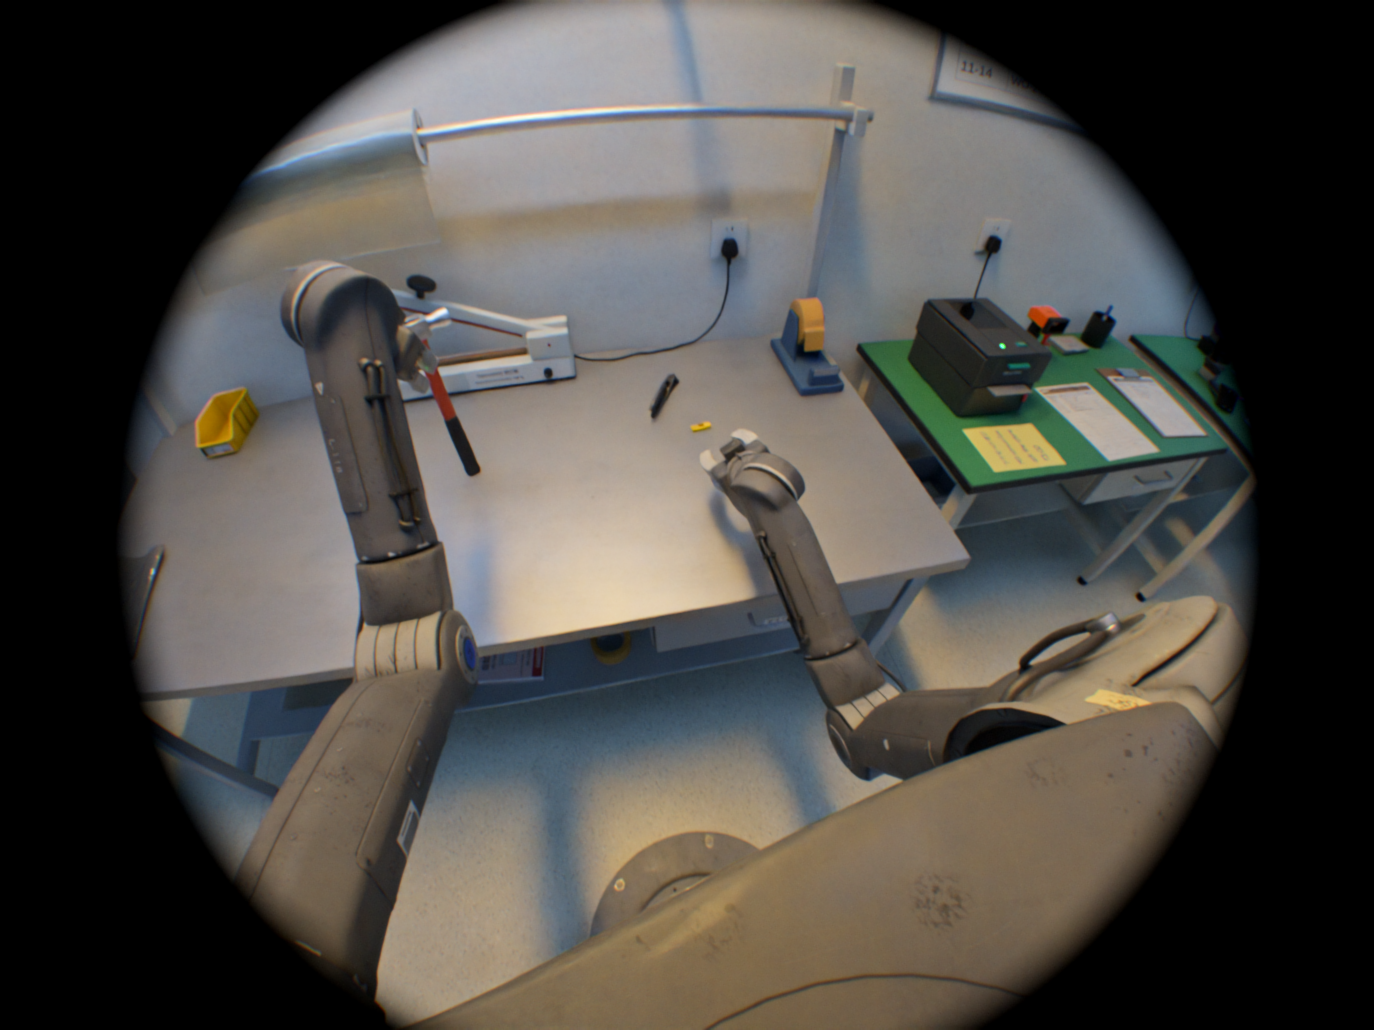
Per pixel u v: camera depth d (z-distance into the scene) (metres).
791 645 1.415
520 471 0.988
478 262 1.057
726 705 1.501
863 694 0.613
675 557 0.857
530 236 1.040
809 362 1.202
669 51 0.816
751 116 0.827
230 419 1.007
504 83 0.803
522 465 0.998
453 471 0.987
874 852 0.100
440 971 1.051
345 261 0.979
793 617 0.639
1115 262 1.348
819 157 1.022
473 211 0.973
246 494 0.950
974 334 1.106
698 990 0.084
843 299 1.319
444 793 1.326
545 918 1.145
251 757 1.198
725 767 1.388
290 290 0.385
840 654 0.622
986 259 1.290
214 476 0.986
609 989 0.084
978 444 1.130
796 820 1.299
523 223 1.016
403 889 1.165
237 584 0.809
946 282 1.330
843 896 0.095
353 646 0.743
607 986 0.085
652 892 1.152
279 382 1.145
